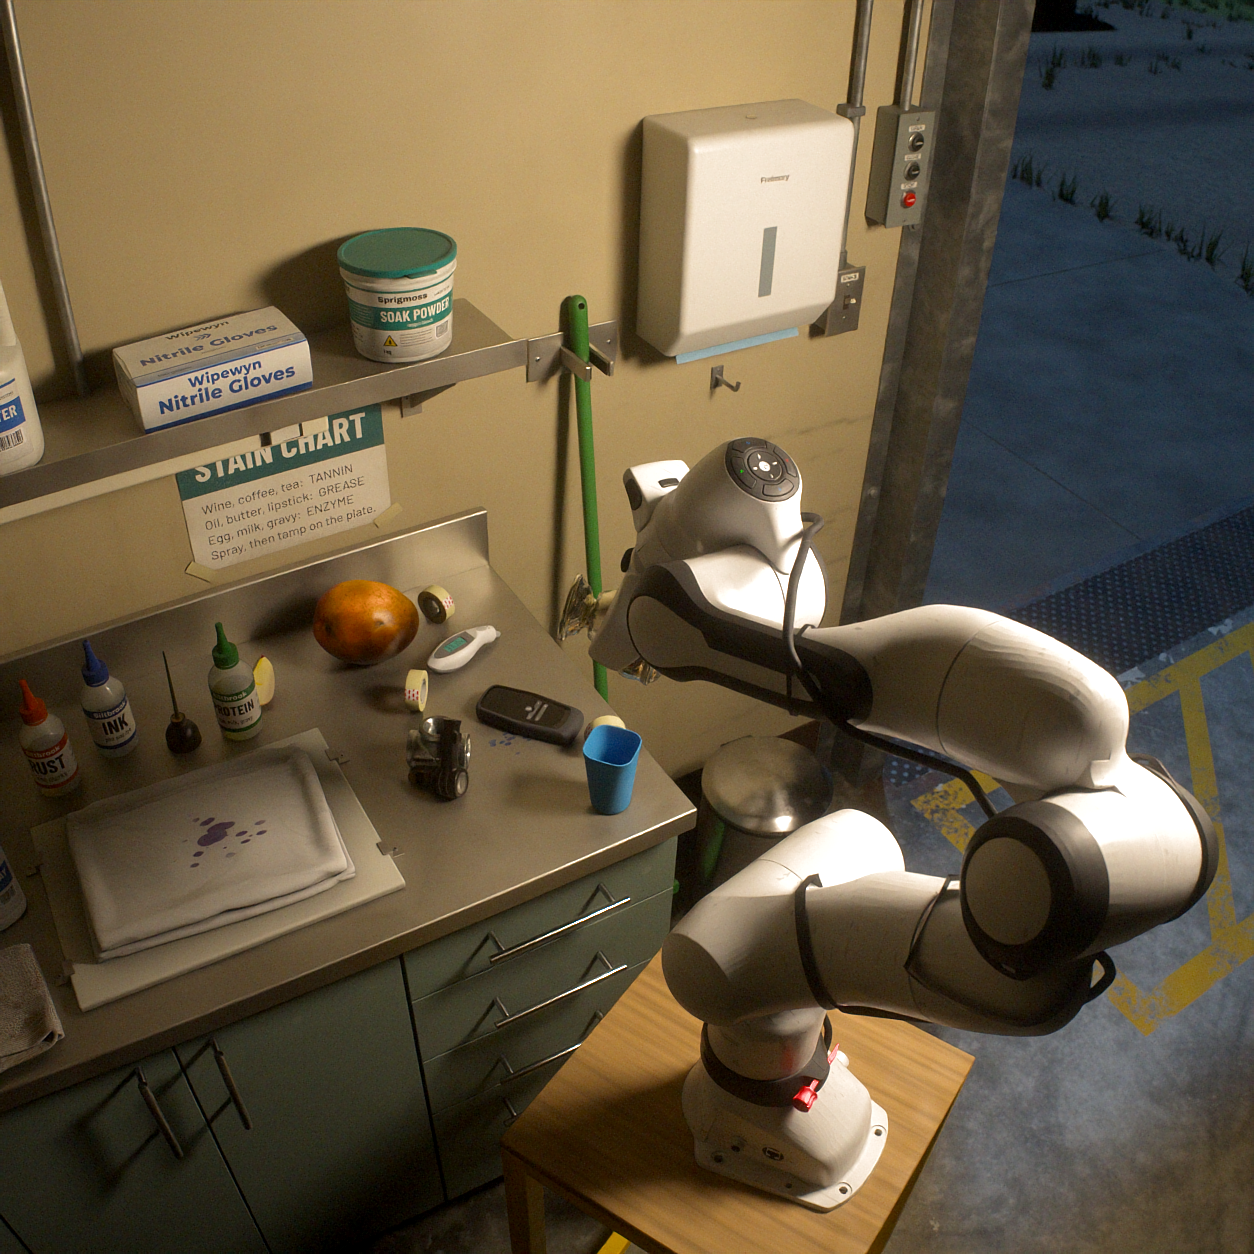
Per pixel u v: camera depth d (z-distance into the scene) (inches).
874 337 83.24
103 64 48.50
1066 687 30.61
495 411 70.48
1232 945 94.36
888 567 94.69
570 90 61.06
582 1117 48.96
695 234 64.16
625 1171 47.05
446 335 59.18
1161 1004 90.04
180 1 48.66
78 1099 50.46
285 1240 66.53
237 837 54.96
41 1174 52.04
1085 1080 84.95
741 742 91.93
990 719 31.65
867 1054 51.46
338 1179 65.39
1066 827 28.39
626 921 64.84
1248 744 113.44
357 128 56.46
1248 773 110.27
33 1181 52.03
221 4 49.67
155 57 49.53
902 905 35.06
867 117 71.90
